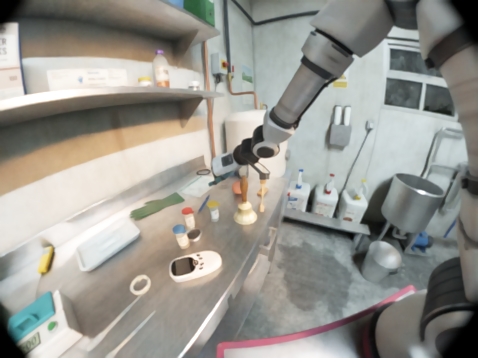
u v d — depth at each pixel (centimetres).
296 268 110.8
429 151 84.2
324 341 17.2
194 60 76.7
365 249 112.9
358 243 112.8
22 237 22.7
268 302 87.3
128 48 44.2
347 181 142.3
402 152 100.9
